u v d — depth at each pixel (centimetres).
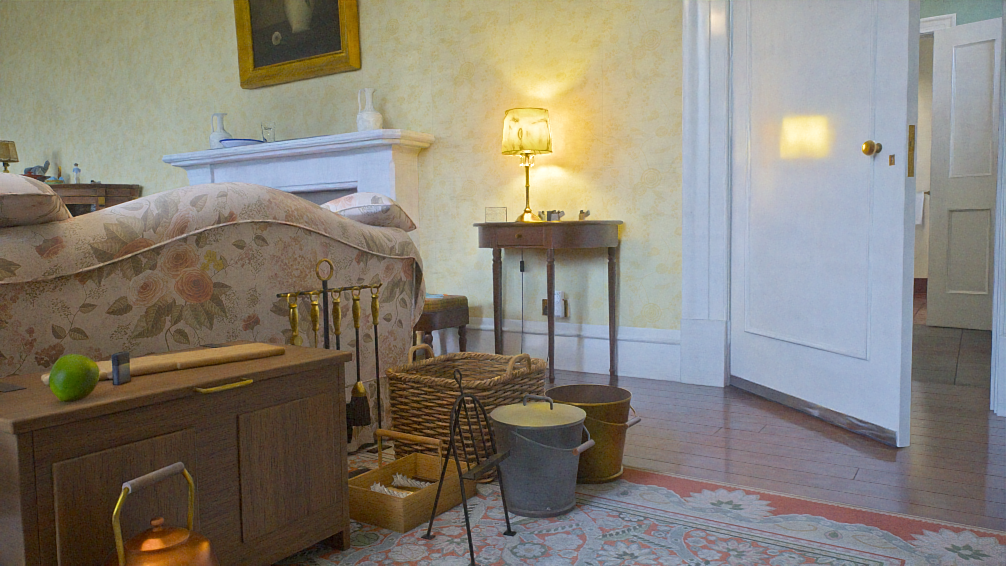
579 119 361.0
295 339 184.8
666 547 162.0
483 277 399.4
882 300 236.8
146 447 122.1
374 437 244.0
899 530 169.1
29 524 107.8
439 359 240.9
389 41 424.7
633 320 352.5
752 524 173.8
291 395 148.6
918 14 223.5
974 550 158.1
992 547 159.4
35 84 654.9
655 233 343.3
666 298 342.6
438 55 405.9
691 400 302.3
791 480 205.1
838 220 255.8
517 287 387.7
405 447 215.0
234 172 479.8
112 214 166.6
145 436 122.6
